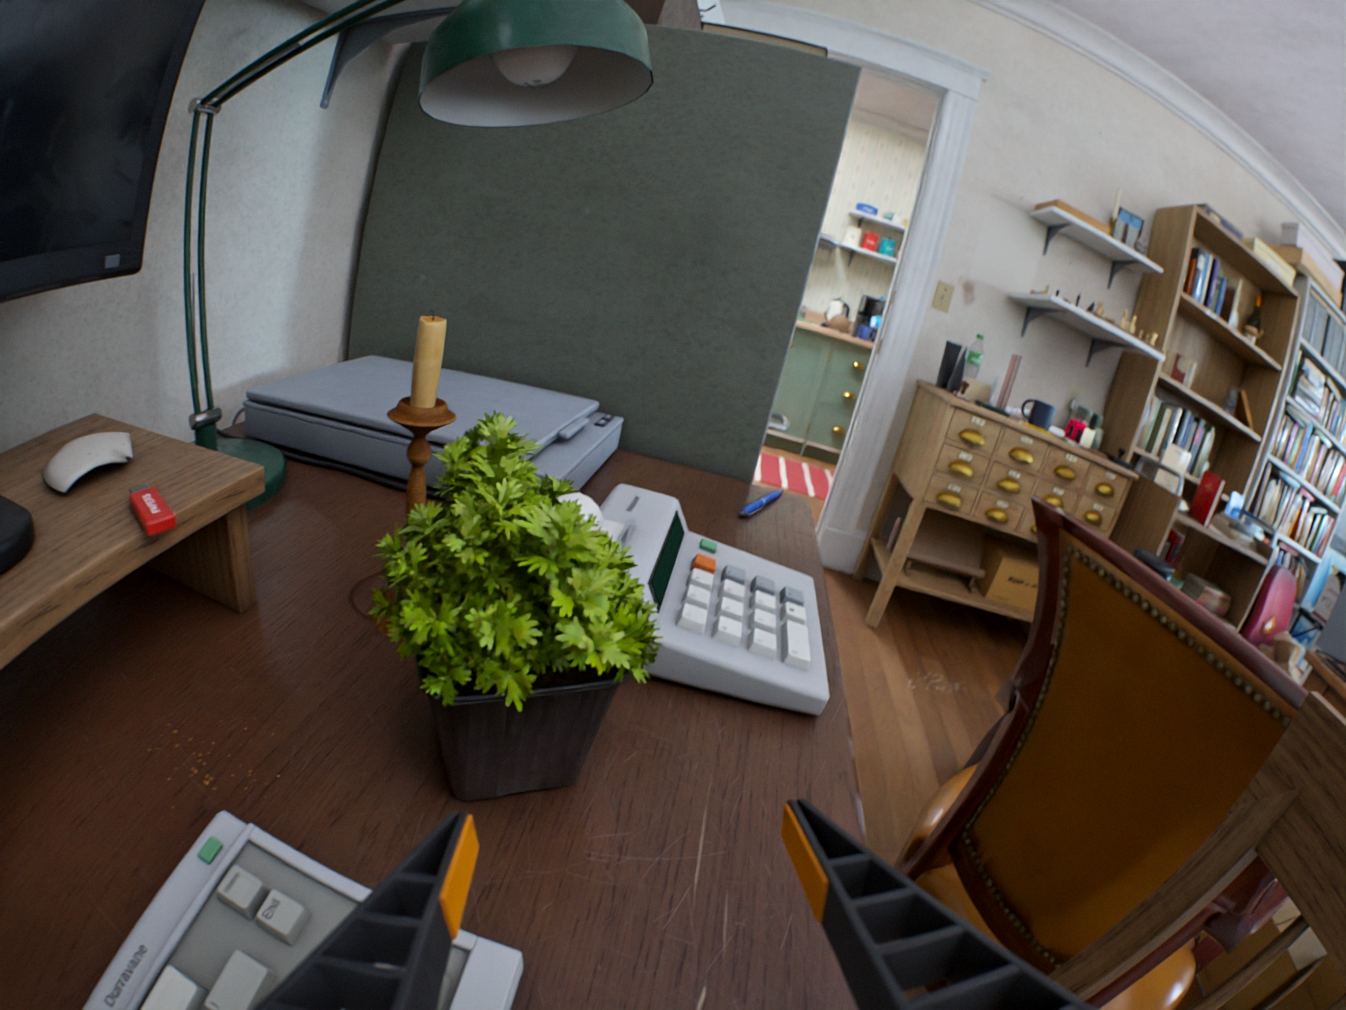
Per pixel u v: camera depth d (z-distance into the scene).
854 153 3.654
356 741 0.255
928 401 1.963
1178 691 0.353
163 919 0.114
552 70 0.275
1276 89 0.842
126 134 0.154
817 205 0.633
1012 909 0.501
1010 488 1.793
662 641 0.352
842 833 0.121
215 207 0.421
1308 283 1.343
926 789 1.357
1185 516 1.546
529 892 0.213
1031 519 1.851
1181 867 0.232
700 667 0.355
